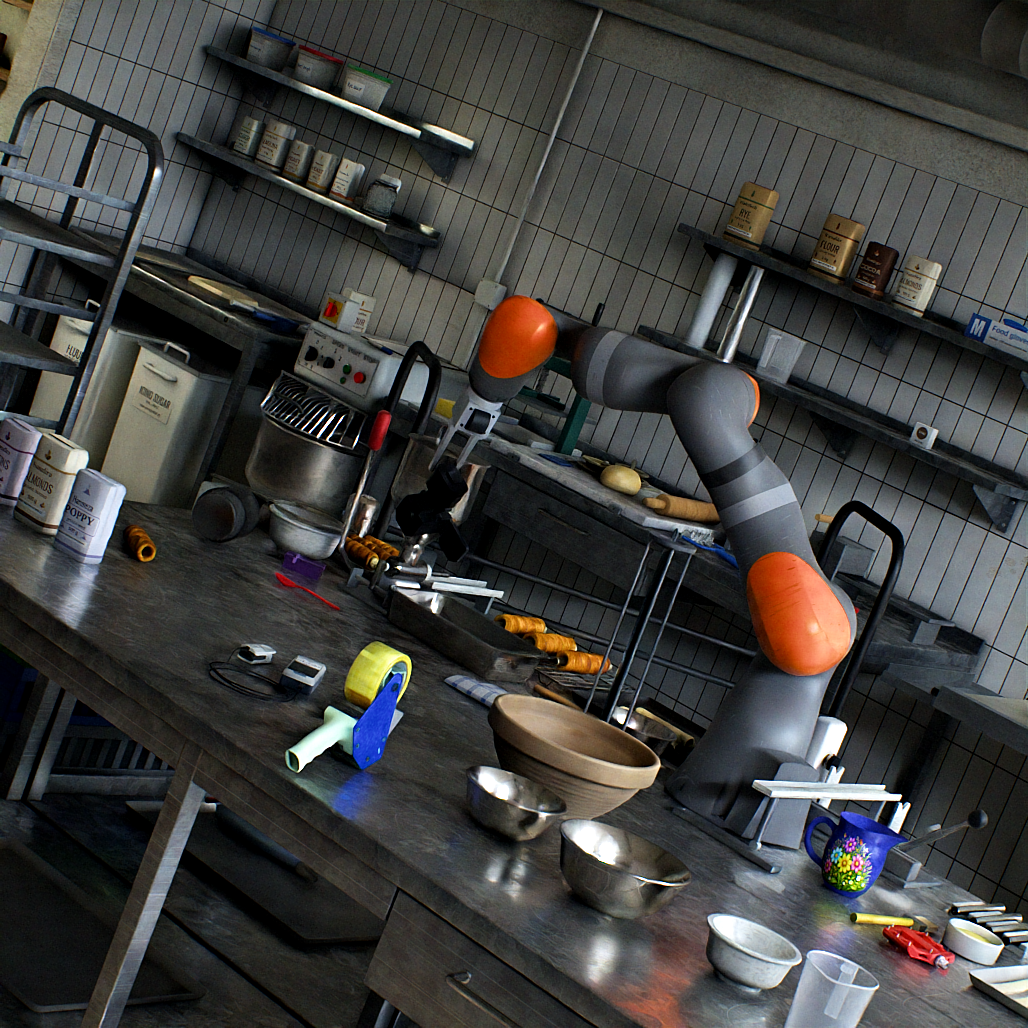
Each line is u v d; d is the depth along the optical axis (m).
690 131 7.508
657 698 7.344
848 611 3.918
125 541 4.276
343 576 4.696
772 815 3.897
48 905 4.198
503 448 6.947
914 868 3.987
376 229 7.999
